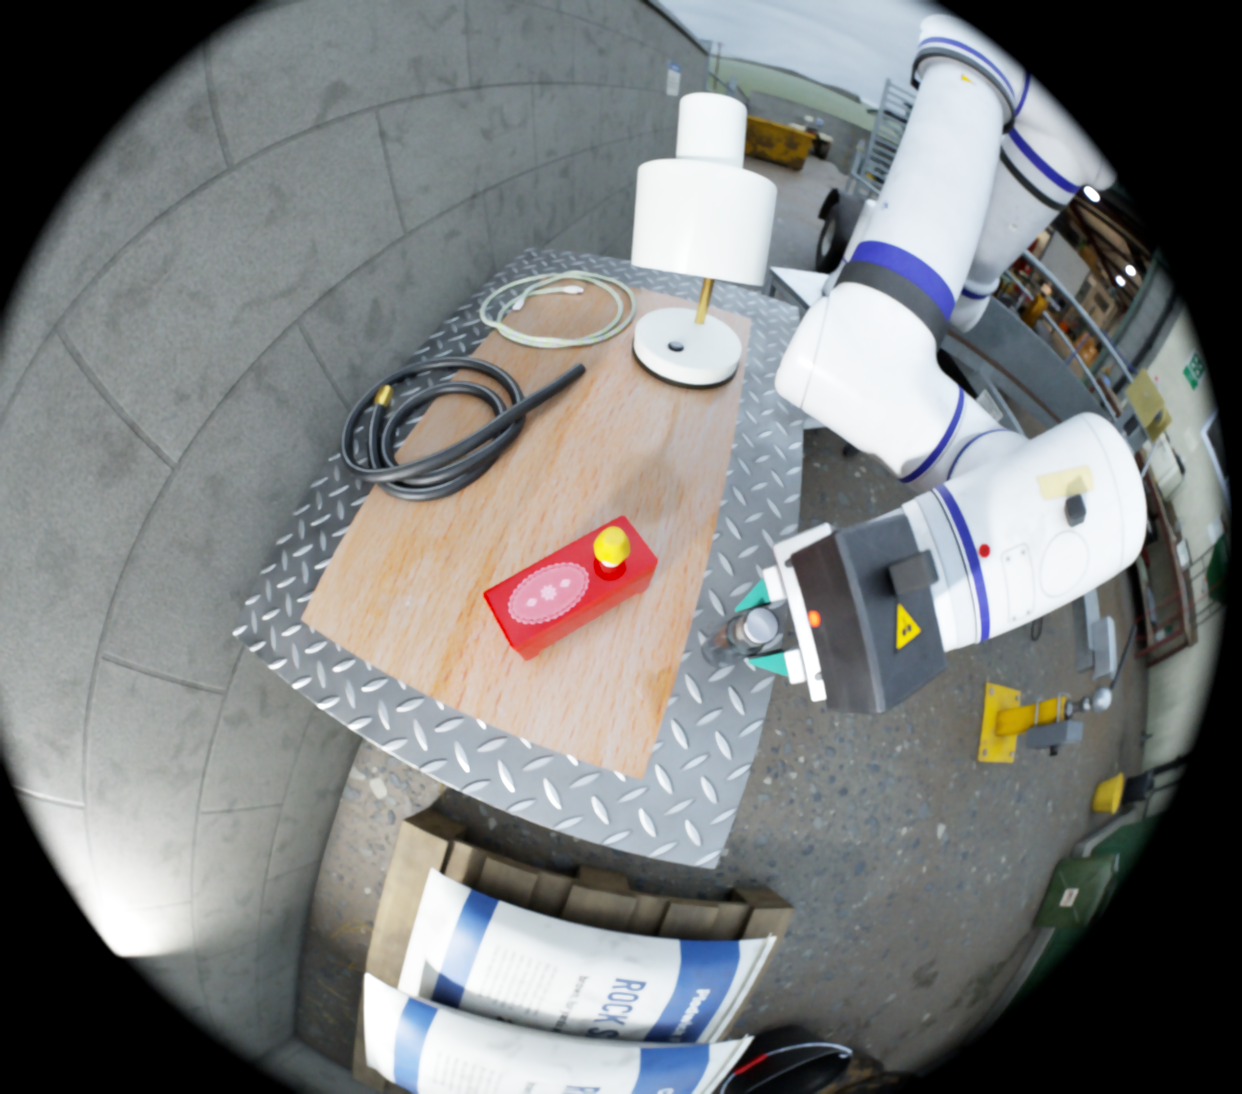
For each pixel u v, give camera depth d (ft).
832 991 1.234
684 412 1.519
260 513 1.243
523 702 1.038
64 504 0.331
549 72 1.371
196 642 0.973
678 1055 0.620
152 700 0.716
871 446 0.818
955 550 0.467
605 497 1.334
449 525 1.277
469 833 2.138
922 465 0.725
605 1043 0.748
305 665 1.041
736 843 2.119
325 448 1.523
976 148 0.270
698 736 1.002
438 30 0.554
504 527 1.277
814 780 2.298
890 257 0.592
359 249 1.193
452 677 1.060
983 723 2.295
